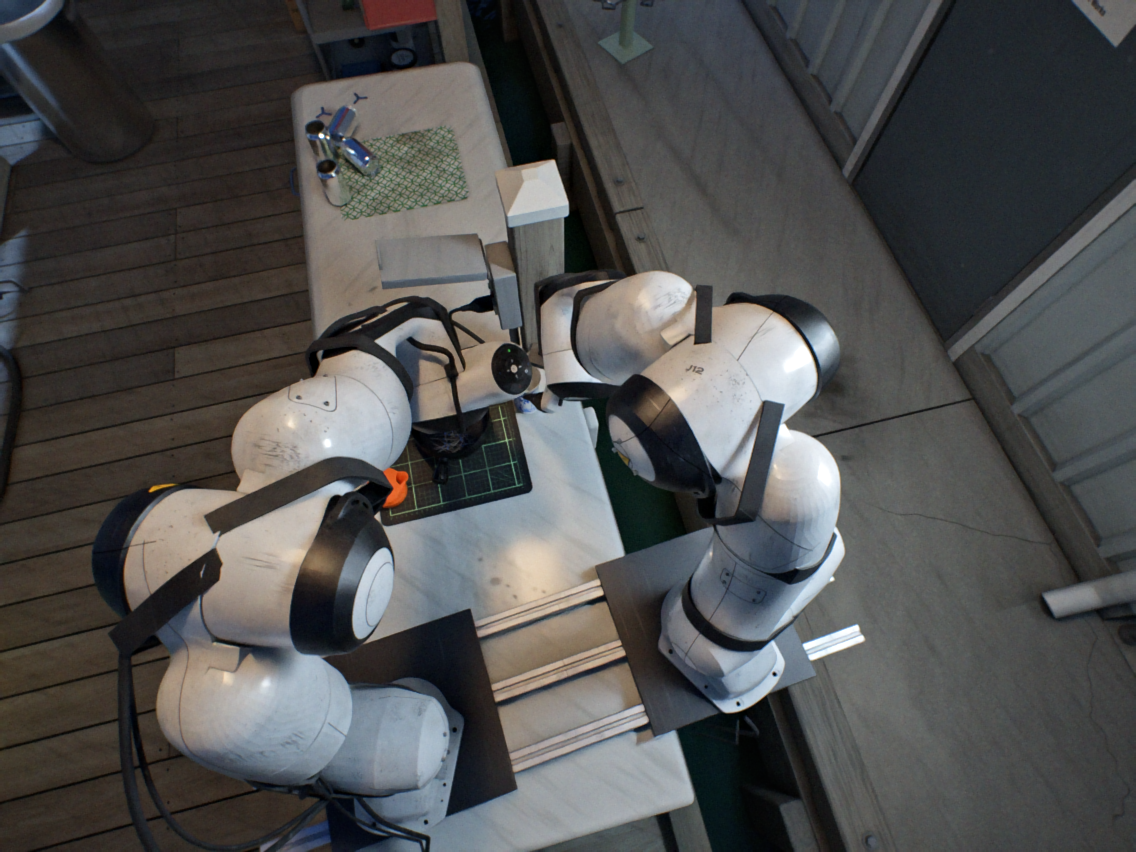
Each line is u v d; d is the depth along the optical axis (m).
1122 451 1.722
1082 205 1.678
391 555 0.487
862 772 1.608
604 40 3.018
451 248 1.079
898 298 2.394
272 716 0.454
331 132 1.822
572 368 0.866
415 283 1.049
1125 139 1.536
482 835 0.966
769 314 0.521
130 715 0.440
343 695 0.573
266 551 0.425
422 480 1.203
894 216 2.411
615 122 2.797
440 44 2.375
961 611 1.915
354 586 0.427
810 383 0.518
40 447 2.166
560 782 0.994
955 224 2.123
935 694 1.820
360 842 0.932
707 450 0.492
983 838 1.673
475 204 1.790
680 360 0.505
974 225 2.046
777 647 1.041
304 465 0.471
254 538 0.429
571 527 1.165
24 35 2.215
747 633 0.669
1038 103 1.735
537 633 1.087
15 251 2.523
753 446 0.498
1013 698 1.814
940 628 1.895
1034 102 1.746
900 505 2.055
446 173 1.832
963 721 1.790
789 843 1.700
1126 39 1.484
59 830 1.697
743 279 2.436
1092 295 1.732
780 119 2.796
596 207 2.593
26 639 1.903
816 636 1.889
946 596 1.934
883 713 1.800
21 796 1.736
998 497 2.064
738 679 0.952
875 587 1.947
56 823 1.704
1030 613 1.911
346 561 0.428
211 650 0.444
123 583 0.431
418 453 1.226
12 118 2.838
